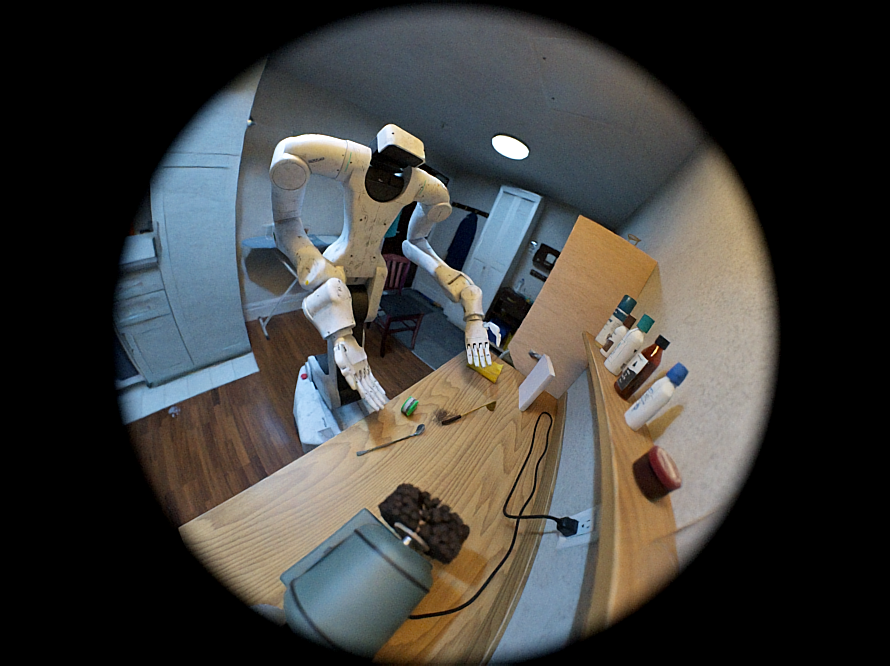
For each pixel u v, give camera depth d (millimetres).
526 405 666
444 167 2360
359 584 98
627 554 66
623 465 149
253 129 638
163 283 474
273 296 1637
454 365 767
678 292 312
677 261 349
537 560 223
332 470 319
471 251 2888
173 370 655
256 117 590
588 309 687
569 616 84
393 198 468
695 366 190
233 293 913
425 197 517
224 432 729
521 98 626
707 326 187
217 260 728
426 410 547
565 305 737
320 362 1012
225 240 712
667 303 350
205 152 350
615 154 677
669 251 411
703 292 218
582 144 778
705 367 166
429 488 365
